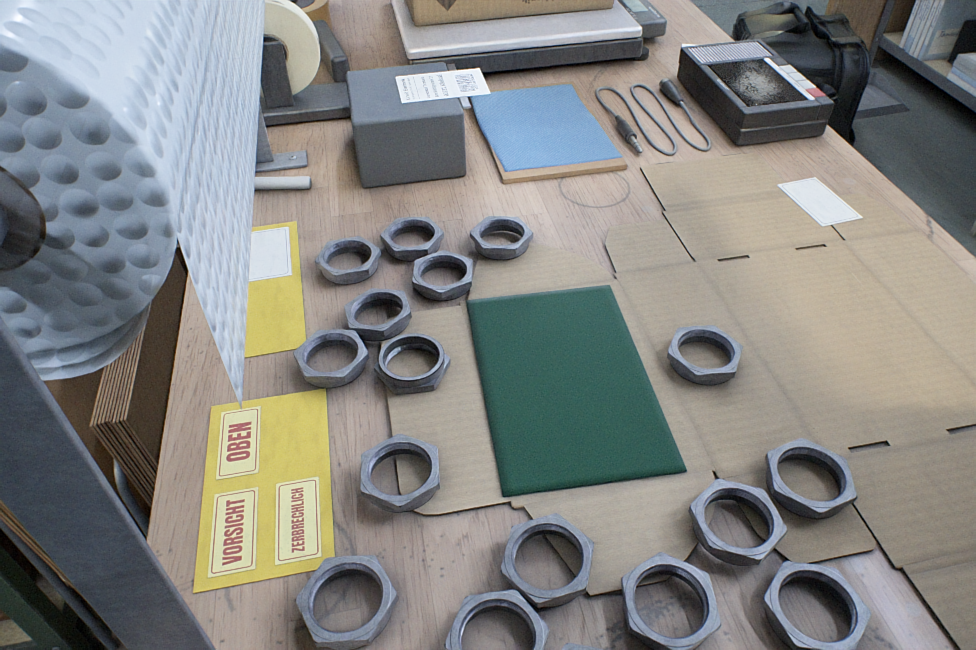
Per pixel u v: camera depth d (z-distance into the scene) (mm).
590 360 563
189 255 233
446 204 729
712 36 1022
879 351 569
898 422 518
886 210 706
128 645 299
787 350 571
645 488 481
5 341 186
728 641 410
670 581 436
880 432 511
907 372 552
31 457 216
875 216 699
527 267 650
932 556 443
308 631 417
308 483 489
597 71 945
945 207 2094
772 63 858
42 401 202
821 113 791
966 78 2356
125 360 928
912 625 415
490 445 508
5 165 193
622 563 442
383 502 463
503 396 538
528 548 453
